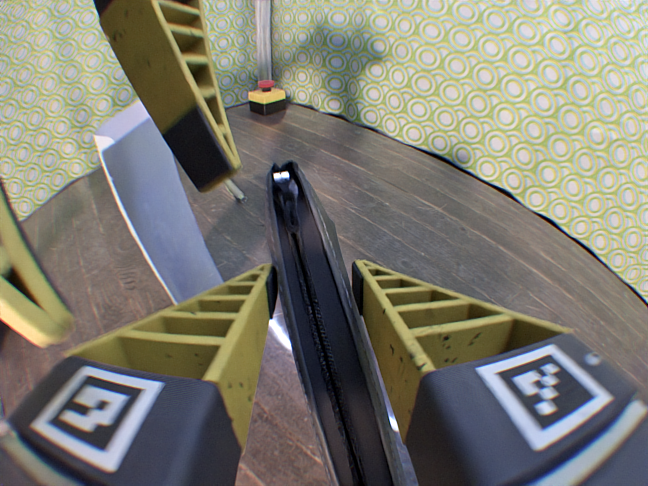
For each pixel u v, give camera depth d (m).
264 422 0.195
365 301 0.083
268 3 0.522
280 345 0.247
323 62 0.558
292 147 0.510
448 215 0.387
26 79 0.227
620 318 0.244
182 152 0.061
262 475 0.162
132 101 0.481
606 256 0.319
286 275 0.086
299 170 0.102
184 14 0.056
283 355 0.240
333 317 0.082
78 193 0.416
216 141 0.059
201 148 0.060
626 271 0.284
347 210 0.383
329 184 0.425
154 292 0.277
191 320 0.058
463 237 0.355
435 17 0.342
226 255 0.320
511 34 0.273
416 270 0.313
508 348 0.051
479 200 0.420
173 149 0.060
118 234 0.338
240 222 0.360
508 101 0.349
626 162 0.229
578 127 0.275
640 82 0.134
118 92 0.432
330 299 0.084
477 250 0.339
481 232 0.364
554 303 0.276
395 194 0.415
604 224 0.311
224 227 0.353
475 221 0.381
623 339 0.218
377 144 0.534
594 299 0.275
